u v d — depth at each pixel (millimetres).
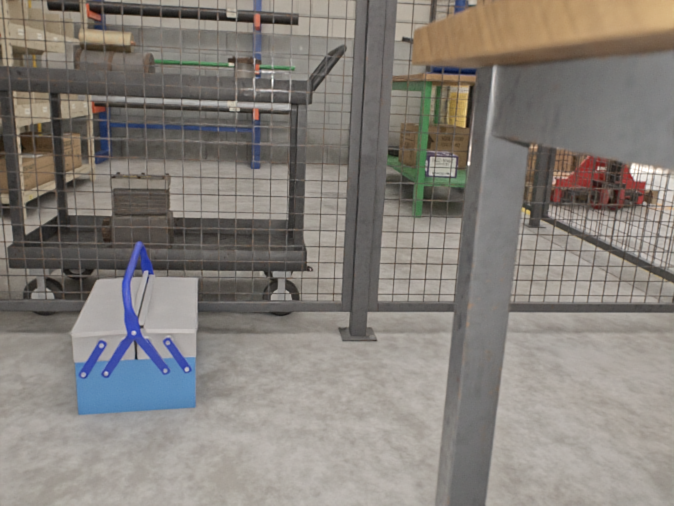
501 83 621
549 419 1509
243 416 1458
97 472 1227
